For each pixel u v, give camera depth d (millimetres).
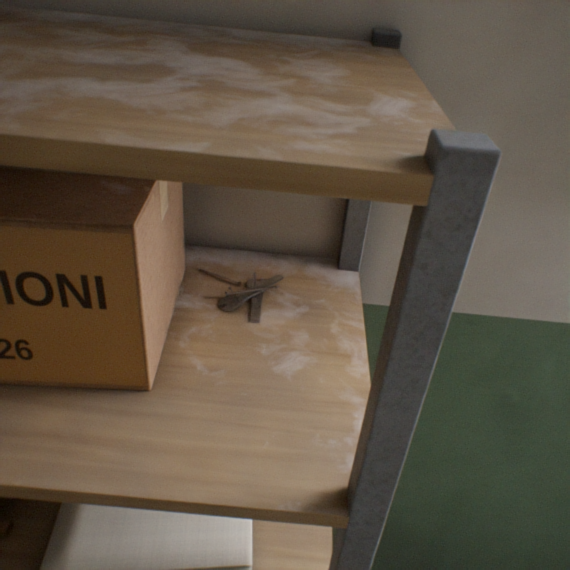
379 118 439
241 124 393
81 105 399
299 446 621
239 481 574
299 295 884
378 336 1103
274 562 927
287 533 974
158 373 702
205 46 643
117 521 862
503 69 800
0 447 585
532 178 894
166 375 700
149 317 637
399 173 337
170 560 815
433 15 764
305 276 935
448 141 334
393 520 1468
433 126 432
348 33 783
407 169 342
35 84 437
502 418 1221
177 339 763
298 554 942
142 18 785
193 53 601
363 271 1015
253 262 960
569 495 1368
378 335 1101
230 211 957
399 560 1581
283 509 551
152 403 657
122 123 372
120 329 615
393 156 361
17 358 637
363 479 512
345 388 708
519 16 759
